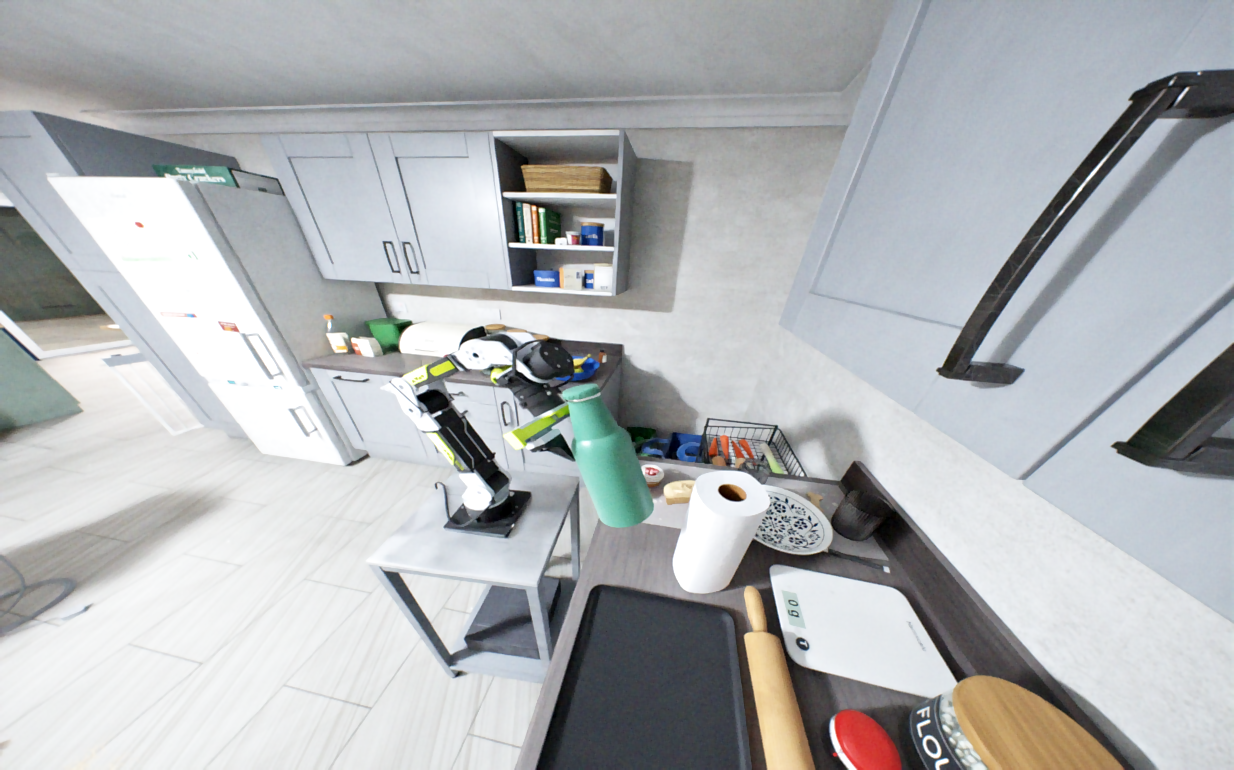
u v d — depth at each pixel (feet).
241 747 2.750
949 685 1.405
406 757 2.735
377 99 4.301
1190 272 0.430
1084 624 1.213
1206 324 0.410
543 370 1.407
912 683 1.406
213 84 4.089
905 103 1.179
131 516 4.988
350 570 4.301
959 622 1.606
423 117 4.575
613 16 2.650
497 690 3.181
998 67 0.815
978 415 0.683
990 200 0.776
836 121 3.909
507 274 4.663
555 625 3.408
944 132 0.962
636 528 2.215
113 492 5.442
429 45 3.127
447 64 3.430
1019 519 1.478
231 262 4.155
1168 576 0.407
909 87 1.171
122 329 5.500
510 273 4.651
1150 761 1.017
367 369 4.961
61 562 4.239
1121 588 1.136
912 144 1.101
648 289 5.442
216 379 5.440
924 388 0.837
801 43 2.871
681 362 6.084
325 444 5.878
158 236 4.026
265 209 4.399
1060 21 0.683
